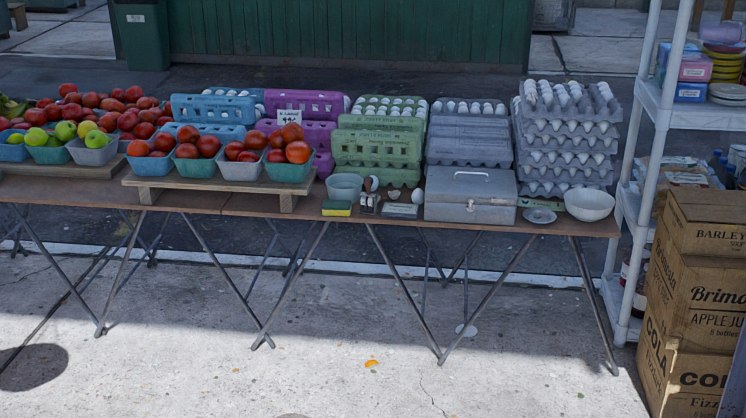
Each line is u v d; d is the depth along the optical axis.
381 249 2.586
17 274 3.349
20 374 2.730
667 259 2.365
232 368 2.759
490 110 2.803
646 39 2.677
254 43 6.319
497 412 2.547
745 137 4.856
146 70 6.227
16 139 2.526
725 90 2.495
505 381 2.691
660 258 2.452
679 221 2.264
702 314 2.257
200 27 6.316
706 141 4.794
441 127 2.582
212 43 6.368
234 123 2.649
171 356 2.823
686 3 2.258
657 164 2.506
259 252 3.525
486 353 2.837
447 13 5.994
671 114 2.423
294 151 2.214
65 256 3.506
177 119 2.669
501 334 2.941
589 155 2.338
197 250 3.543
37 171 2.546
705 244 2.214
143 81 5.983
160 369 2.752
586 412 2.546
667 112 2.414
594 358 2.809
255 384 2.679
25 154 2.565
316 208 2.326
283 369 2.754
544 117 2.256
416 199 2.320
